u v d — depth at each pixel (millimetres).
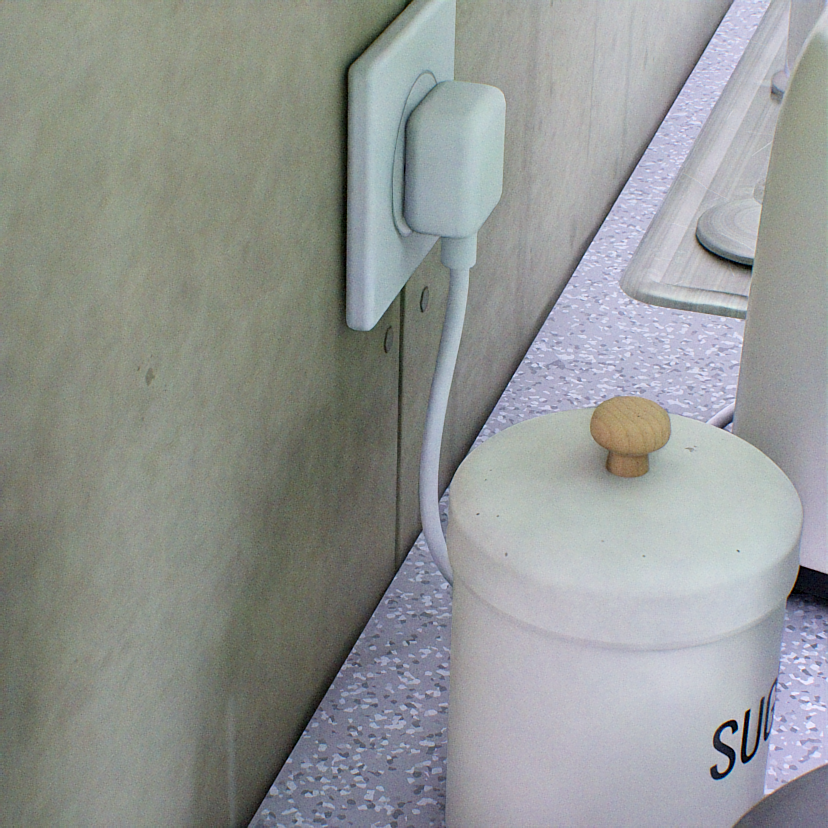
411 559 812
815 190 728
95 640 554
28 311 487
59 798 548
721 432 652
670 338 963
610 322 975
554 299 1005
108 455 543
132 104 523
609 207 1092
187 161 561
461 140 689
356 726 727
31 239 483
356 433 741
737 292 996
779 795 350
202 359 593
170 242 559
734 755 629
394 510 802
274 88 613
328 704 737
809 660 762
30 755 527
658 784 621
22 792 526
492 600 610
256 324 630
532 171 924
